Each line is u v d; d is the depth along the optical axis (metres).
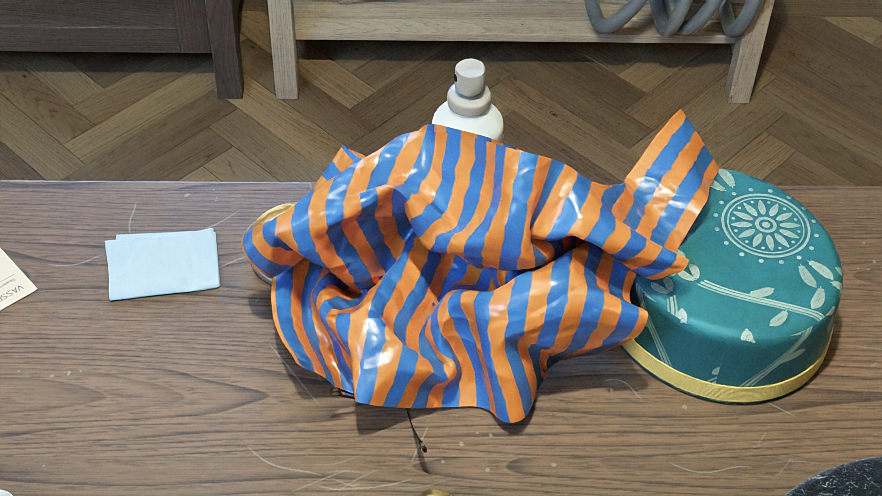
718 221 0.958
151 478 0.887
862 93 2.526
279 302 0.943
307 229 0.891
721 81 2.540
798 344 0.902
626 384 0.947
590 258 0.901
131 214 1.044
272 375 0.945
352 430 0.916
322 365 0.924
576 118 2.463
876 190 1.080
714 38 2.447
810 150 2.420
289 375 0.945
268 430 0.914
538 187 0.857
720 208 0.966
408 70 2.541
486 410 0.929
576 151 2.405
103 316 0.977
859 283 1.014
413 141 0.922
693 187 0.945
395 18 2.465
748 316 0.901
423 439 0.912
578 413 0.929
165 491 0.881
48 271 1.004
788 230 0.954
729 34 2.384
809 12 2.684
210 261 1.008
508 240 0.861
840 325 0.986
